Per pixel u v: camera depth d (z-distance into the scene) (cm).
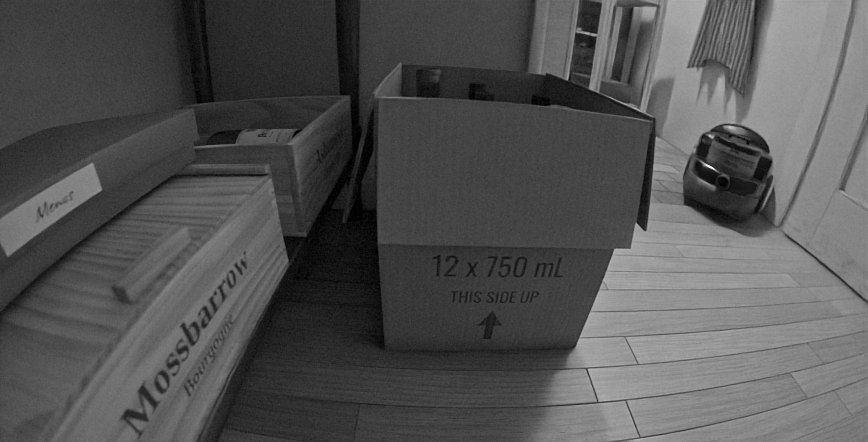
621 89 164.6
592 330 51.1
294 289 55.8
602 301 57.0
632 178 32.1
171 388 15.9
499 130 30.3
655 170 121.5
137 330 13.7
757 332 49.7
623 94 166.2
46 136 22.9
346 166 57.0
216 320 20.9
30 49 24.6
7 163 16.5
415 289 40.6
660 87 169.5
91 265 16.0
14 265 11.7
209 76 58.5
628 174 32.0
